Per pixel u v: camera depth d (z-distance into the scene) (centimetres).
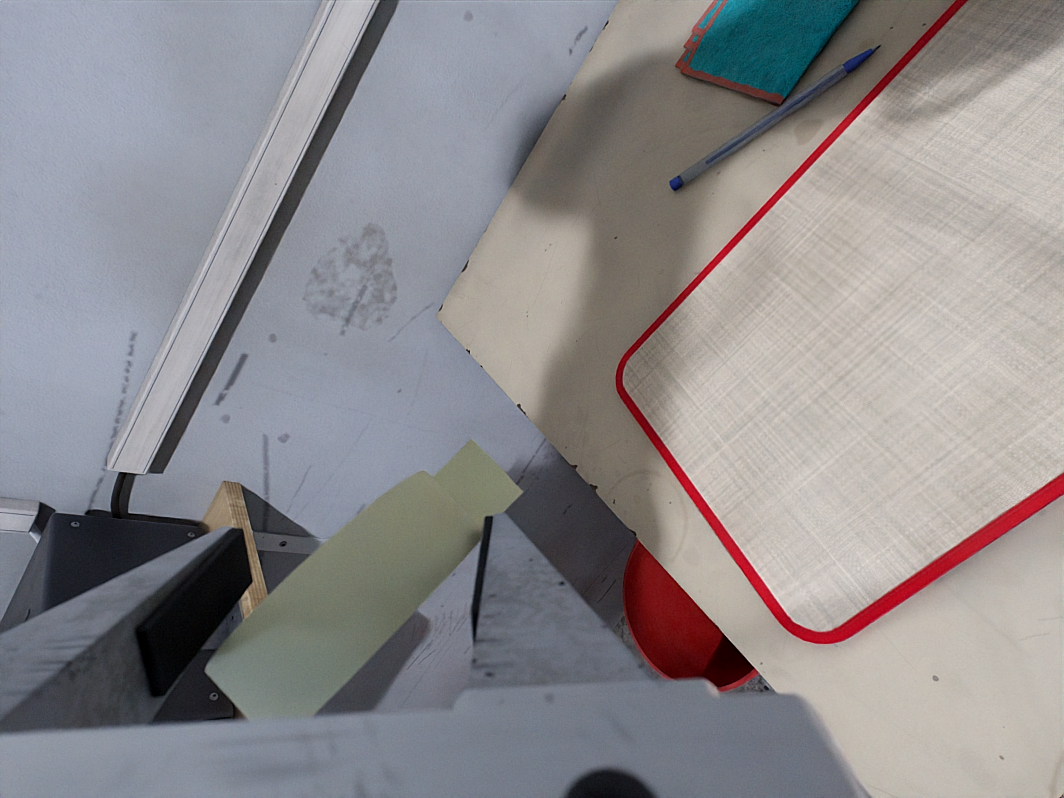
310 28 44.0
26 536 53.3
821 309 33.2
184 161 44.8
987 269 28.2
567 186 52.2
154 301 48.6
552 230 52.0
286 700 9.8
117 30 39.3
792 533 31.1
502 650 7.7
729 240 39.1
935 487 27.3
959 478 26.8
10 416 47.8
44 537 49.3
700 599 34.0
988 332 27.5
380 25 46.6
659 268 42.6
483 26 50.4
